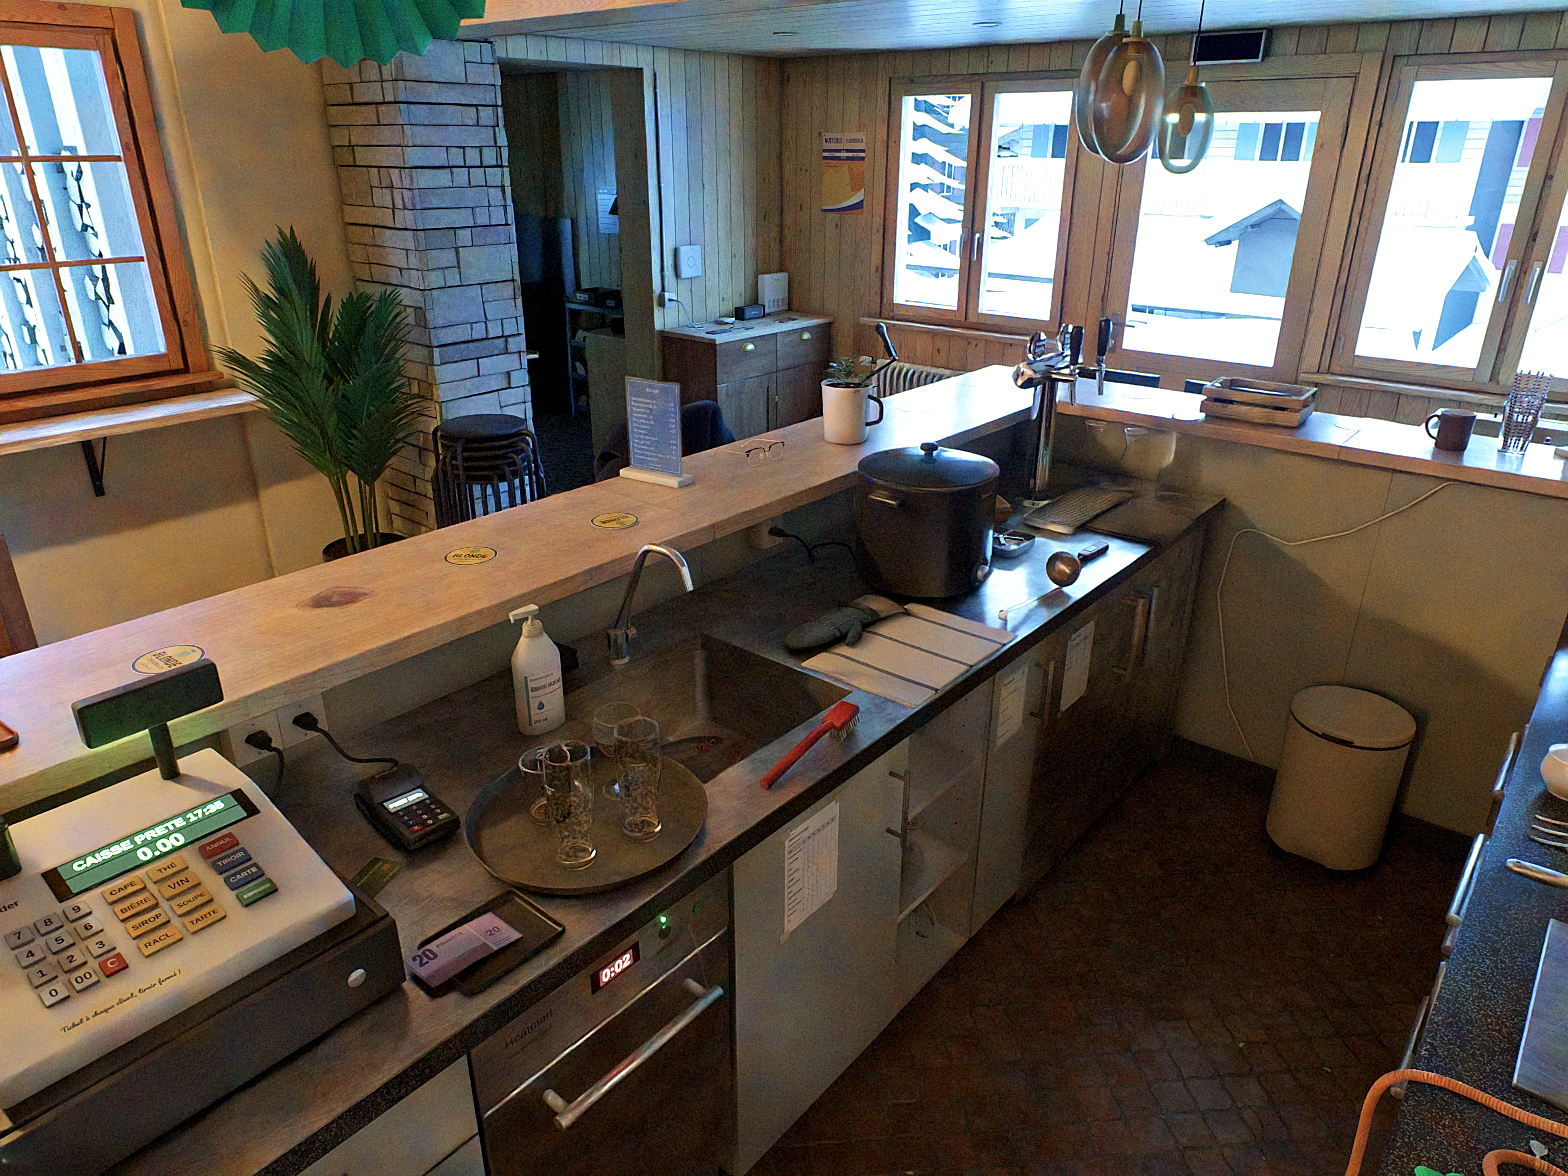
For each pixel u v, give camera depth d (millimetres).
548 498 2295
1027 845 2615
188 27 3657
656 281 5629
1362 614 2890
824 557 2573
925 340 5869
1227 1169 2027
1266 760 3198
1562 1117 1094
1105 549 2610
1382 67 4136
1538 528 2564
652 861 1472
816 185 6029
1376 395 4495
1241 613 3110
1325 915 2699
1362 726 2719
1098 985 2472
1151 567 2804
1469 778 2838
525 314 7550
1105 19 4048
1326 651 2983
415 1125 1232
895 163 5653
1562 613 2585
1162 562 2865
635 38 4849
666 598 2322
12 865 1144
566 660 1997
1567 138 3836
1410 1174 1033
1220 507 3020
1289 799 2862
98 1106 998
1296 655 3042
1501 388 4212
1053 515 2803
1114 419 3111
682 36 4750
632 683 2056
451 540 2049
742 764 1712
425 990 1252
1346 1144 2080
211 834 1242
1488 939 1340
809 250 6200
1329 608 2942
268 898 1186
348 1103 1104
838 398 2661
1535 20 3798
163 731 1301
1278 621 3046
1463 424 2647
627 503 2265
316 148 4094
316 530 4500
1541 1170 1027
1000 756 2322
